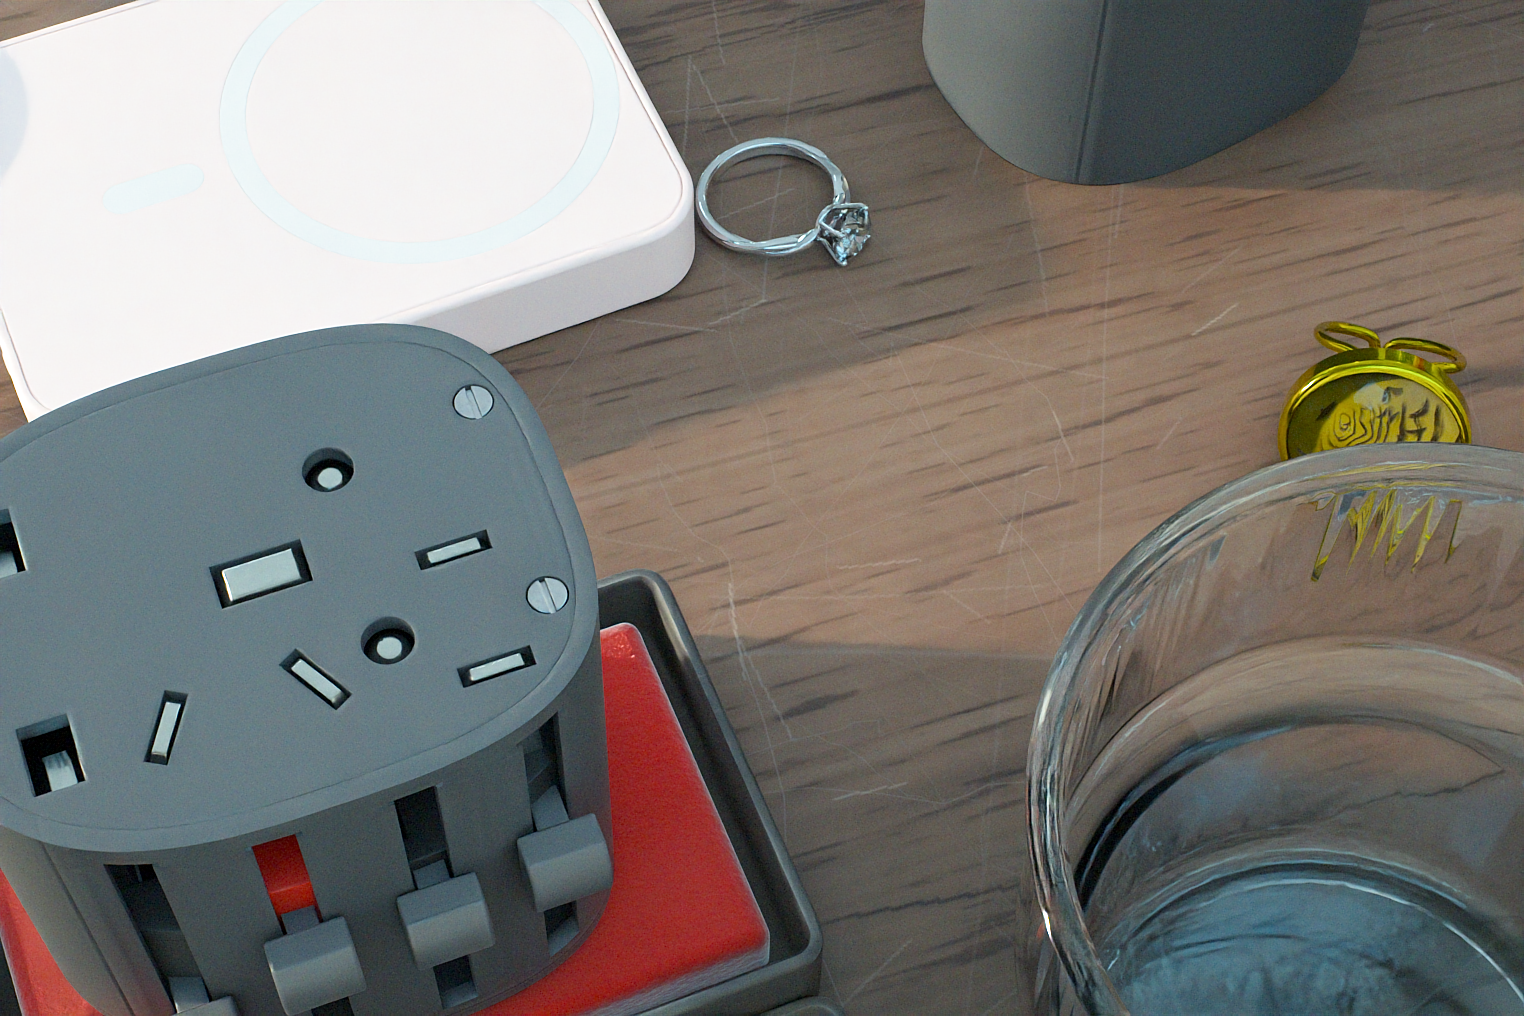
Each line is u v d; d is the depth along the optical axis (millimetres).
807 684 337
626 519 349
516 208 357
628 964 302
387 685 244
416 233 355
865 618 342
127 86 367
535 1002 300
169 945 262
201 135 363
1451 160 383
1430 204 379
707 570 345
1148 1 348
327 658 245
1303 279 371
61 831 236
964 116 383
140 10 374
